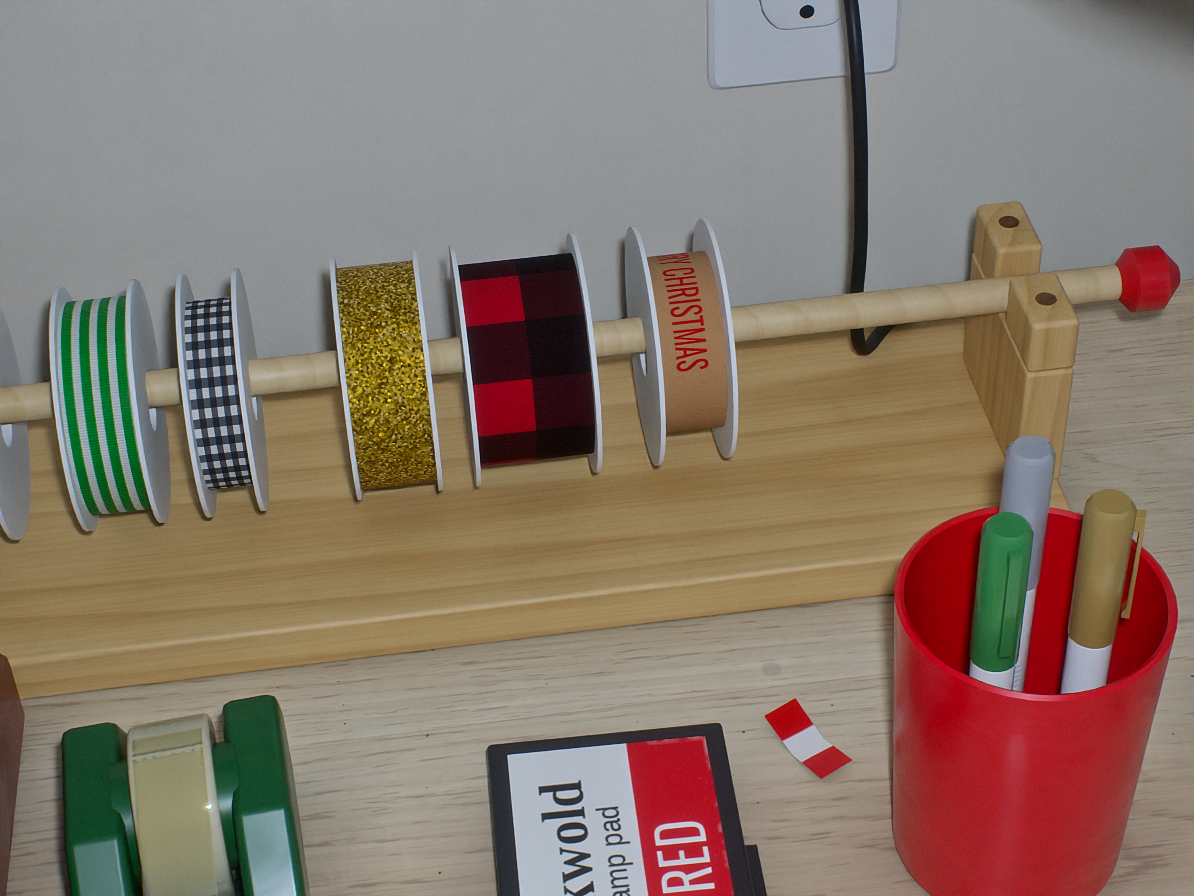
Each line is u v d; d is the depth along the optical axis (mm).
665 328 718
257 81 796
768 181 852
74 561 750
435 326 876
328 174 824
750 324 741
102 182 814
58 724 718
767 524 751
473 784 693
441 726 712
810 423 790
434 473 727
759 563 737
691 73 817
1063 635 654
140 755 618
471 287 719
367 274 722
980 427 785
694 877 640
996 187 869
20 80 783
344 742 708
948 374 808
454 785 693
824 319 743
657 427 728
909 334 826
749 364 816
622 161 838
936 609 644
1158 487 785
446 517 759
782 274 882
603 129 828
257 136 810
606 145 832
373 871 669
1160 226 892
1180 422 811
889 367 812
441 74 804
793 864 665
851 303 744
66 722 719
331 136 814
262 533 757
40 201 816
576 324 712
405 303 710
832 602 747
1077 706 578
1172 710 706
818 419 791
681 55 812
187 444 793
